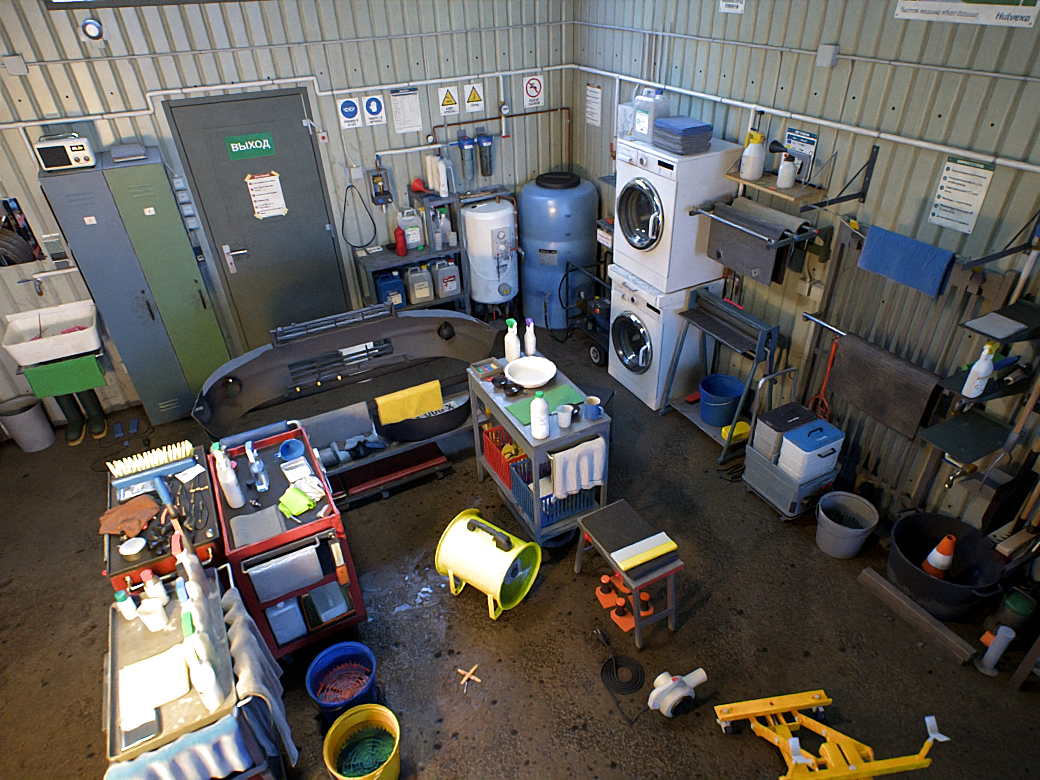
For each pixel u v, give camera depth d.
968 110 2.804
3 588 3.567
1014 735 2.768
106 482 4.258
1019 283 2.772
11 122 3.854
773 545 3.652
